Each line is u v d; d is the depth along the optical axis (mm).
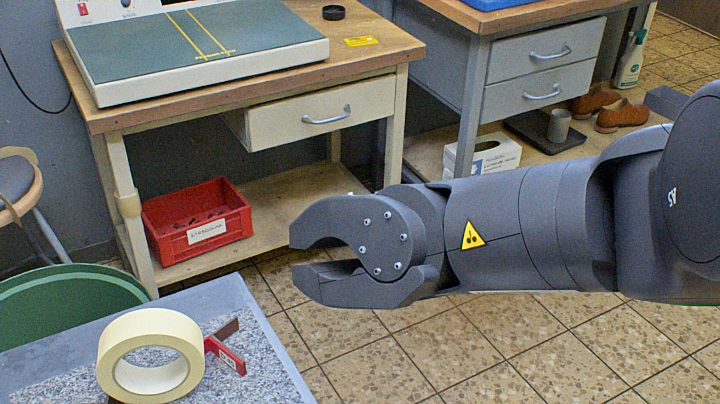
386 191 374
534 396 1826
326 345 1965
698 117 210
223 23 1693
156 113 1491
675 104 2757
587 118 2672
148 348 805
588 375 1886
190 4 1786
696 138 208
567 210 289
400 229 349
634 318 2069
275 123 1704
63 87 1891
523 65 1903
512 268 316
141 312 697
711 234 201
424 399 1813
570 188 292
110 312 1463
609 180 300
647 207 266
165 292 2138
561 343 1982
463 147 1984
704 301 259
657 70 3550
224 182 2088
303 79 1637
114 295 1427
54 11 1771
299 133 1760
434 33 2020
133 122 1475
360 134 2547
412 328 2024
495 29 1731
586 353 1952
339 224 384
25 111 1874
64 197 2076
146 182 2193
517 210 308
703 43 3858
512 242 310
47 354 798
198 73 1506
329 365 1905
